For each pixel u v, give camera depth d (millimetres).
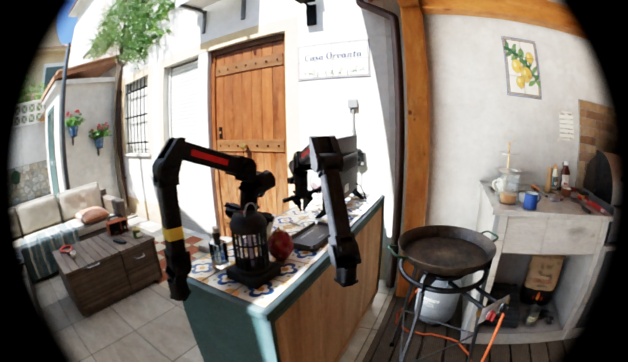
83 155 3147
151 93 3150
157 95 3099
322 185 869
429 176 1946
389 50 1878
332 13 1990
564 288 1194
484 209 1537
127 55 3111
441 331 1519
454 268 822
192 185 3195
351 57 2004
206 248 2765
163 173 621
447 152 1854
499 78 1564
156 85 3082
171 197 659
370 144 2094
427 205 1990
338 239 797
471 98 1696
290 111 2321
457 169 1844
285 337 786
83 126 3083
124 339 1312
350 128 2137
